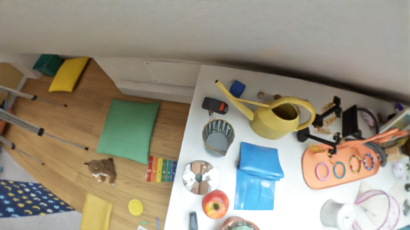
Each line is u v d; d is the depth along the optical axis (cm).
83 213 72.3
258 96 44.8
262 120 32.9
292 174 34.0
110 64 92.1
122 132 94.1
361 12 6.4
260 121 33.7
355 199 27.9
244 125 40.9
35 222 65.2
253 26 16.0
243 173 34.9
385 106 40.4
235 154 37.5
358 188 29.2
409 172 26.5
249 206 31.2
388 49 9.0
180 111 109.6
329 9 7.9
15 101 127.1
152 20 17.3
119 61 87.7
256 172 30.2
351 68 22.7
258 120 34.4
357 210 26.3
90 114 111.6
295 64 36.8
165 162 90.6
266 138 38.2
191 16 15.4
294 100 25.7
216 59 58.5
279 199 31.5
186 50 42.8
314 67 34.0
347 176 31.2
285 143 37.9
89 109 113.9
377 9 5.2
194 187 22.2
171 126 104.7
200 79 48.4
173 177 85.9
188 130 41.0
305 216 28.6
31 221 64.7
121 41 32.3
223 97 45.1
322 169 33.3
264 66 57.1
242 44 26.4
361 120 38.8
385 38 7.6
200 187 22.1
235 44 27.3
